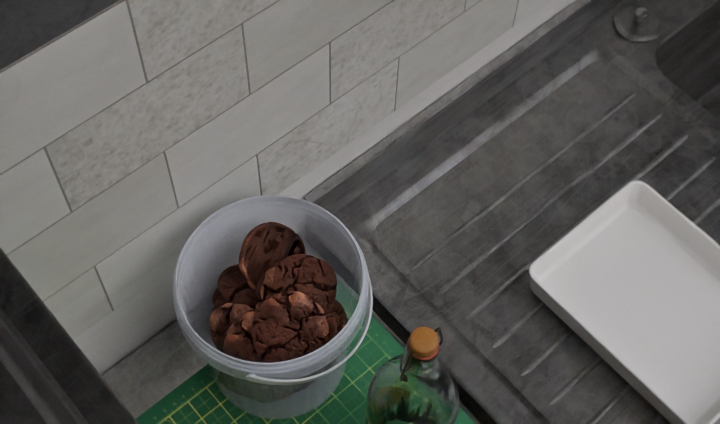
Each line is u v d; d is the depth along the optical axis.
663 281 1.218
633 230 1.254
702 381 1.154
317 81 1.044
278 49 0.956
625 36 1.408
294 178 1.155
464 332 1.187
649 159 1.316
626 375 1.139
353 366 1.152
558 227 1.261
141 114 0.878
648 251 1.239
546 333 1.188
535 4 1.285
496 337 1.184
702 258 1.230
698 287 1.215
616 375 1.162
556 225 1.263
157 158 0.940
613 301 1.204
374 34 1.059
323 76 1.046
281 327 0.988
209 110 0.945
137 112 0.872
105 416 0.549
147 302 1.118
